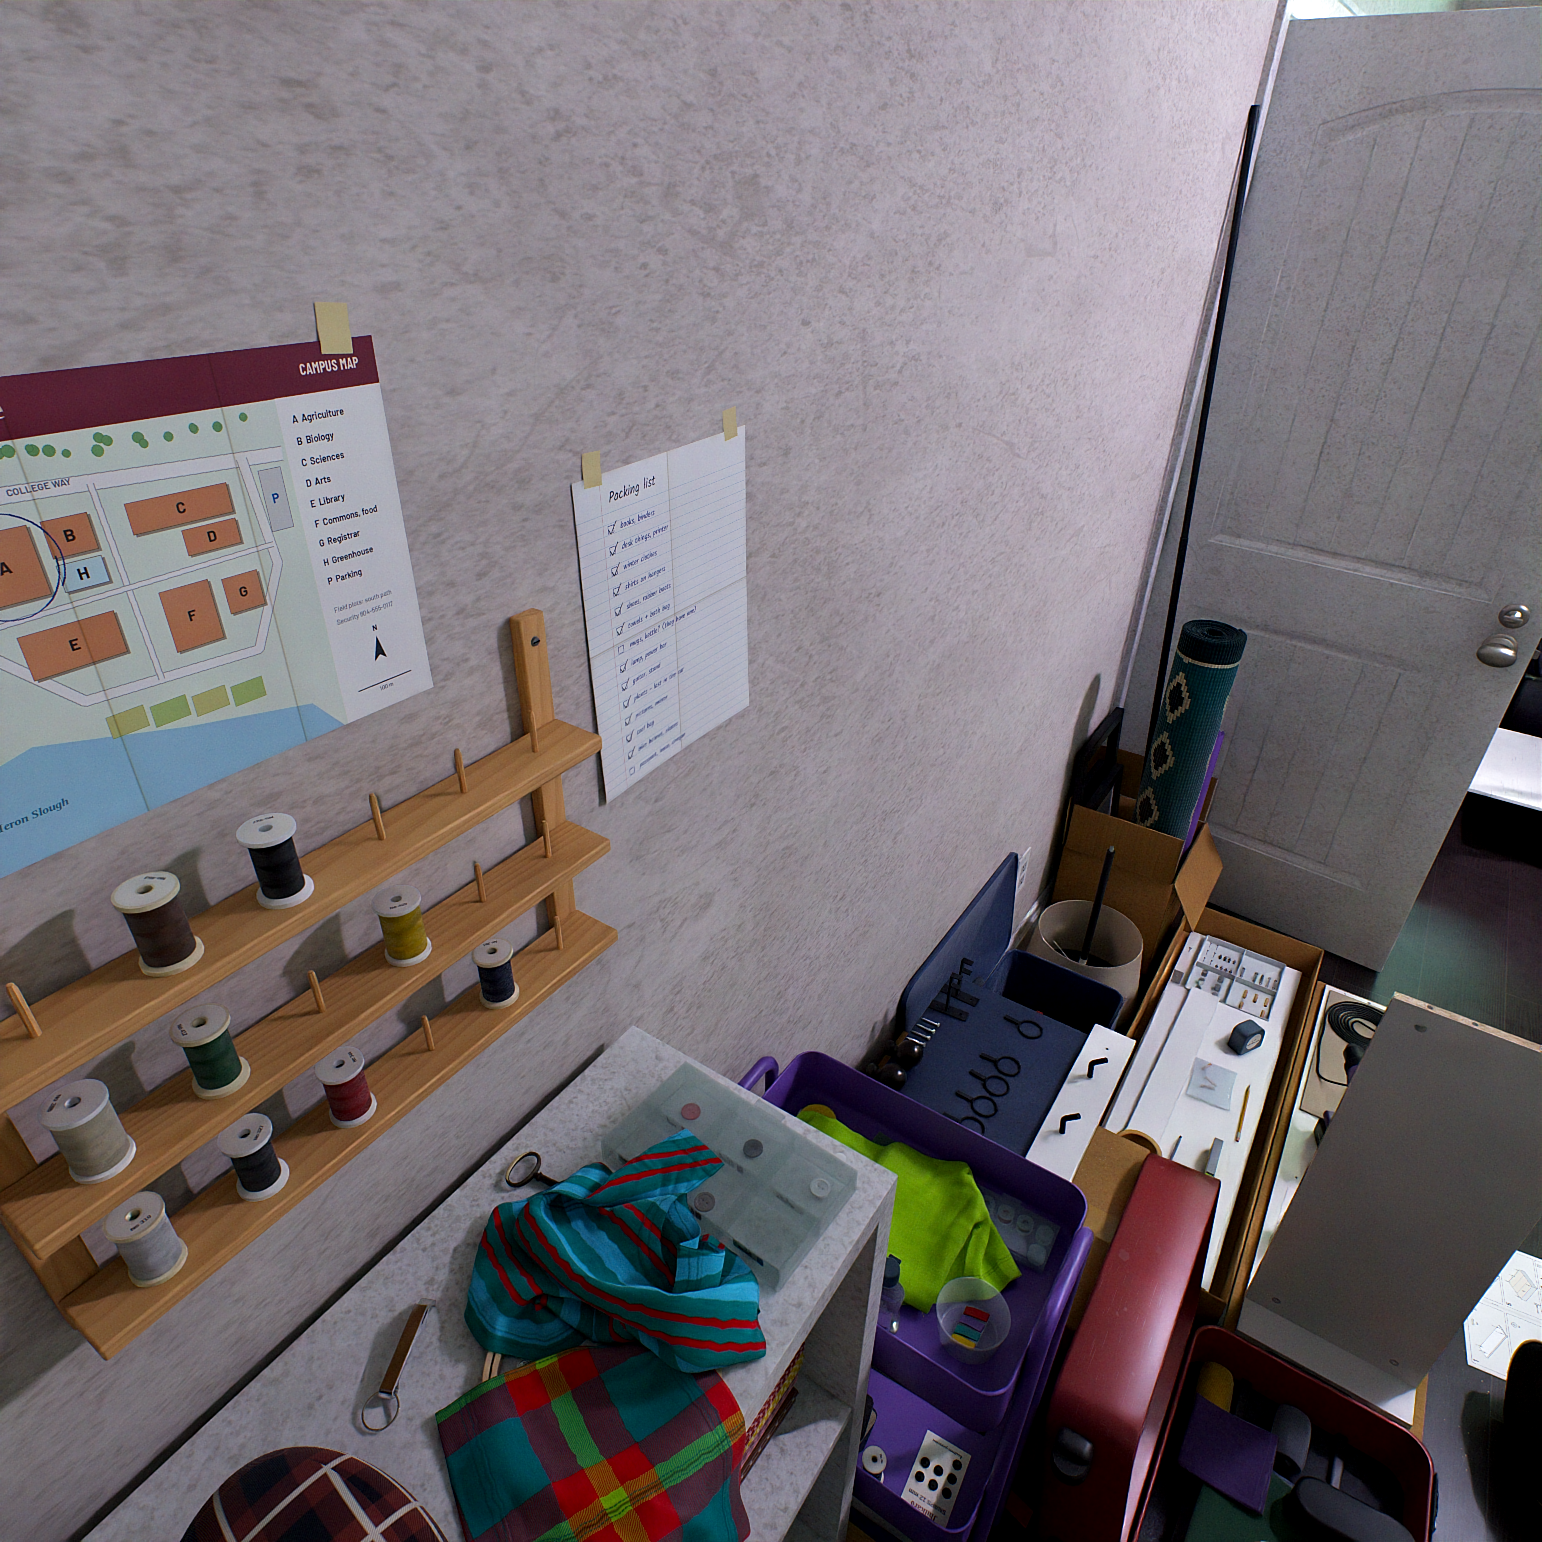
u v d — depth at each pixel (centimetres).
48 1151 53.2
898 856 155.4
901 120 91.0
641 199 67.4
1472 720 219.9
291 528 53.5
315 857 59.4
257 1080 56.8
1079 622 205.2
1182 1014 231.2
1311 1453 160.1
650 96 65.2
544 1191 81.3
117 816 50.4
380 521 58.0
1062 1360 140.0
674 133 68.0
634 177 66.2
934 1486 121.7
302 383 51.5
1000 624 161.8
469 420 61.2
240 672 53.6
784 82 75.8
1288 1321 177.3
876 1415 128.6
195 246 45.5
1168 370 201.5
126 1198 51.3
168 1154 52.6
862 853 141.7
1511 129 178.4
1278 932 271.3
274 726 56.4
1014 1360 105.3
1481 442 199.4
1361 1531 141.3
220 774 54.5
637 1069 93.0
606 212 65.2
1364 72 187.5
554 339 64.8
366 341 53.8
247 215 46.9
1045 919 252.3
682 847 99.0
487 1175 83.0
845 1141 124.0
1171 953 260.3
